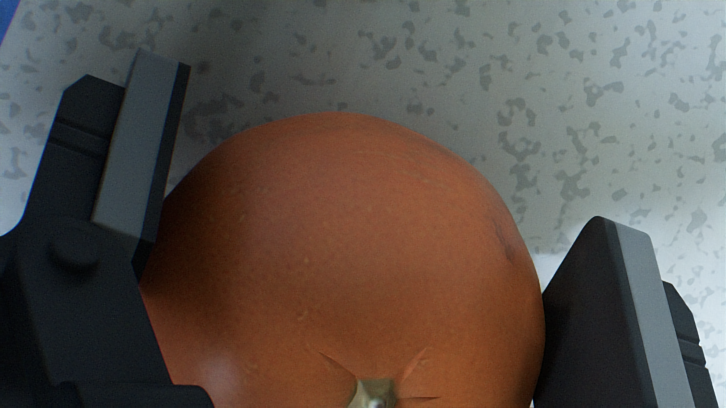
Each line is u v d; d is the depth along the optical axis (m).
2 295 0.121
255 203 0.155
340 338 0.156
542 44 0.194
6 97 0.163
